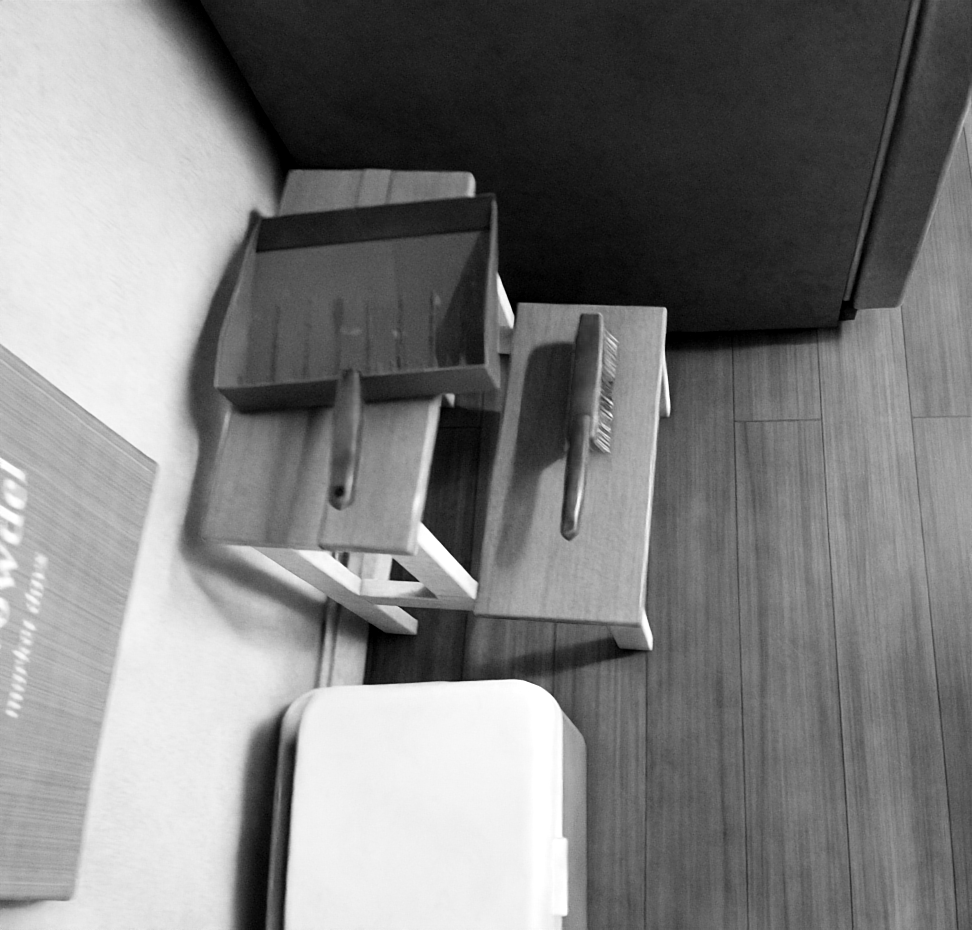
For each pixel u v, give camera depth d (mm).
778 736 1244
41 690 589
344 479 805
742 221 1172
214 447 958
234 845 977
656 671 1286
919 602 1289
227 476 882
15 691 555
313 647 1189
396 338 914
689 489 1372
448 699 955
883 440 1374
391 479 867
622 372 1166
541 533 1102
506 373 1462
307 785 937
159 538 858
